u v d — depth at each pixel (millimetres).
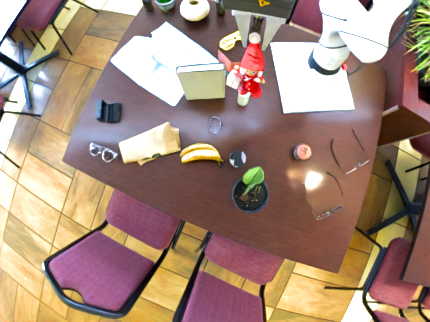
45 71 1714
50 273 628
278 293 1430
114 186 809
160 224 1055
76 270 694
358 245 1466
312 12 1042
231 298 857
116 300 661
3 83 1666
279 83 850
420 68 712
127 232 1062
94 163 823
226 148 825
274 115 841
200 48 872
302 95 842
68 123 1632
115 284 731
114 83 871
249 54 405
